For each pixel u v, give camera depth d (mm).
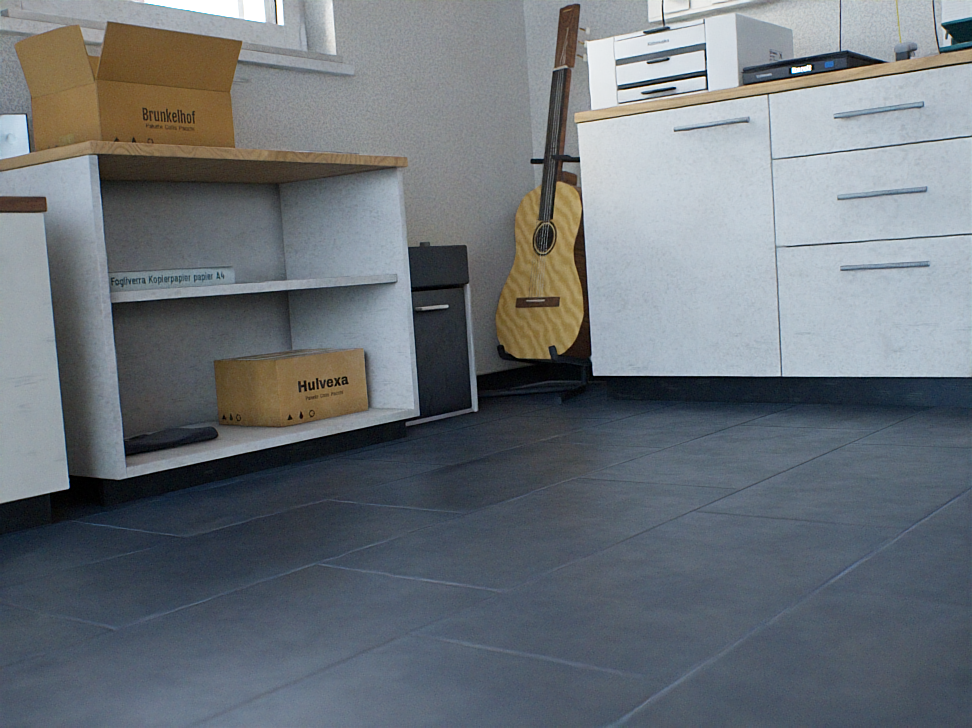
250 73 2717
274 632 1226
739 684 991
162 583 1462
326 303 2712
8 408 1773
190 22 2680
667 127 2817
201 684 1080
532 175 3604
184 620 1292
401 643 1161
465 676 1055
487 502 1833
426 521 1723
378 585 1385
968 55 2378
